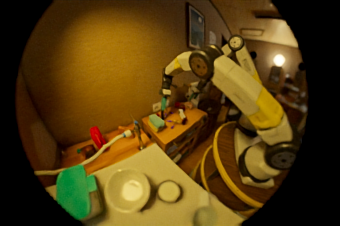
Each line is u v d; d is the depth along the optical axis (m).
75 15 0.198
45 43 0.155
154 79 0.678
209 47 0.210
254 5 0.439
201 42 0.889
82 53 0.311
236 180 0.179
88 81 0.385
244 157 0.211
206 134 1.262
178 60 0.332
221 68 0.187
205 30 0.886
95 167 0.306
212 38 1.060
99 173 0.181
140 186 0.165
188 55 0.273
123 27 0.390
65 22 0.182
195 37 0.791
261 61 1.542
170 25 0.572
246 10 0.624
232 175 0.203
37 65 0.159
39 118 0.208
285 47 0.769
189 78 0.978
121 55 0.457
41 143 0.173
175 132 0.567
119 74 0.494
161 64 0.668
